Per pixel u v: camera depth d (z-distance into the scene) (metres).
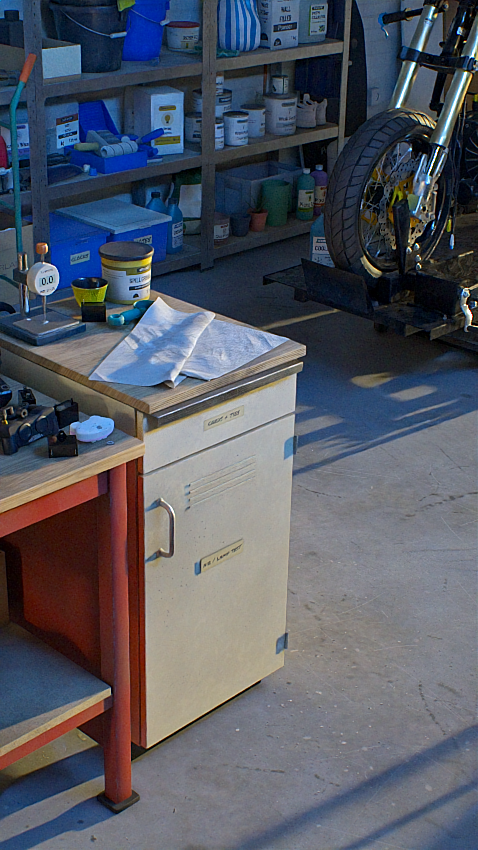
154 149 5.295
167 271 5.536
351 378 4.622
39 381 2.501
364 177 4.009
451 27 4.212
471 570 3.438
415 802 2.613
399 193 4.149
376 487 3.860
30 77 4.712
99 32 4.942
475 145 4.411
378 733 2.810
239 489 2.571
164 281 5.562
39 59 4.716
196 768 2.693
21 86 4.255
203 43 5.271
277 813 2.575
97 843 2.489
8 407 2.270
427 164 4.147
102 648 2.441
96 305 2.636
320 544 3.546
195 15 5.807
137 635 2.517
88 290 2.660
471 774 2.694
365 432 4.211
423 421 4.298
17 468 2.171
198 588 2.576
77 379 2.409
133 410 2.314
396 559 3.482
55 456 2.210
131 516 2.414
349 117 6.644
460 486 3.877
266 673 2.846
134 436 2.335
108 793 2.583
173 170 5.376
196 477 2.464
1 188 4.837
